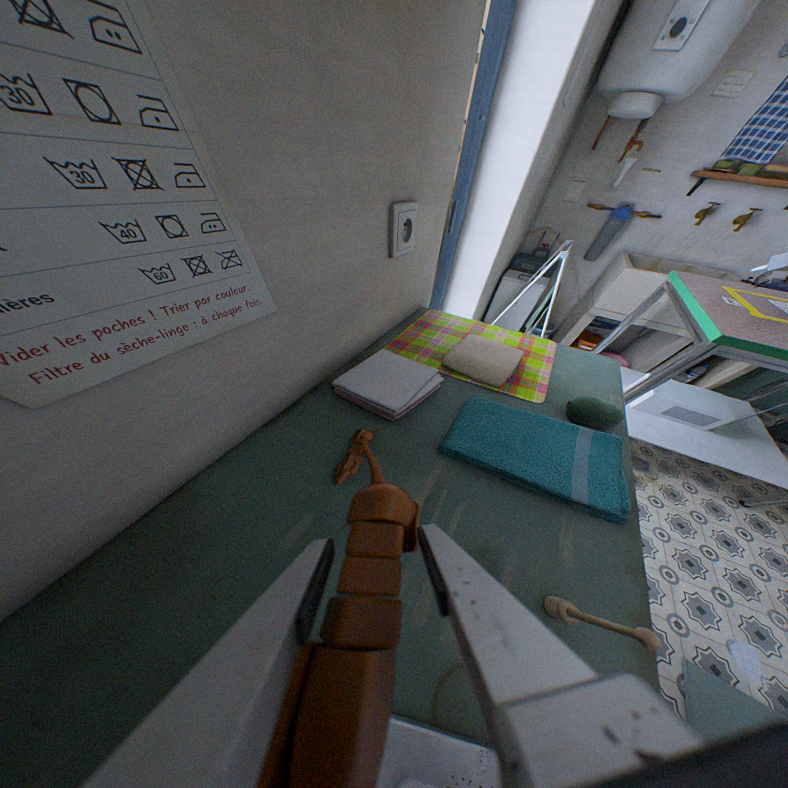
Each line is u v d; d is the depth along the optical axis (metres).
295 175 0.226
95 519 0.223
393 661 0.057
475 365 0.459
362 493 0.084
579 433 0.371
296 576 0.062
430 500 0.300
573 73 0.833
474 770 0.165
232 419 0.303
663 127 1.249
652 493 1.272
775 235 1.379
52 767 0.157
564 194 1.576
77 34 0.113
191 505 0.271
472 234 1.233
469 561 0.063
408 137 0.324
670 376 0.900
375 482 0.088
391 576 0.065
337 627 0.055
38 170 0.121
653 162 1.345
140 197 0.153
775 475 1.160
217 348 0.243
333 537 0.262
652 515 1.188
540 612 0.235
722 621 0.921
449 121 0.382
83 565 0.227
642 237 1.592
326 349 0.399
